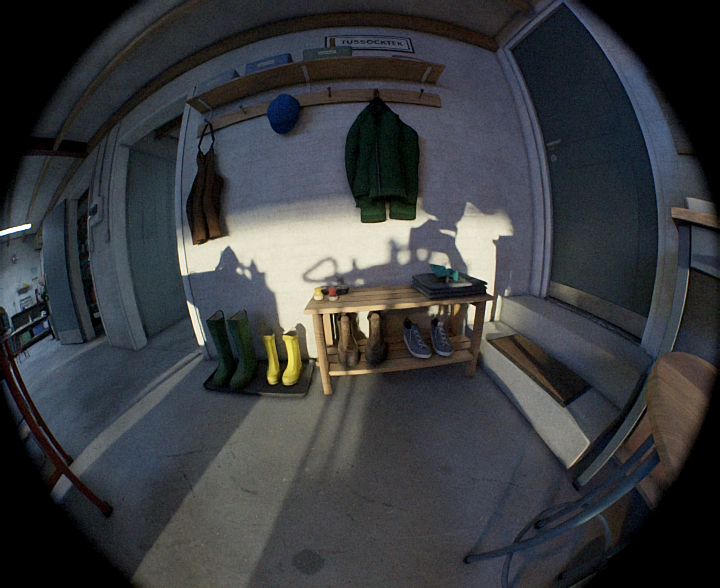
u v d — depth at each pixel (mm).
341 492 490
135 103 592
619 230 455
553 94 507
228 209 1034
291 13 499
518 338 976
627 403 270
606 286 591
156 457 439
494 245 1140
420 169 1018
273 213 1059
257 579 144
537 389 603
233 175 981
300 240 1106
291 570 203
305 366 1230
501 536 226
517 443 540
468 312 1251
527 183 1025
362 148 897
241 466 546
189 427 668
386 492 482
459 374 1048
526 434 562
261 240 1095
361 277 1171
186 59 547
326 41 715
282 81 777
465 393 896
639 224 316
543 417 533
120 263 1099
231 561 176
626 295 454
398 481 519
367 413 856
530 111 762
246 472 525
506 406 745
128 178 1128
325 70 741
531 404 621
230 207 1032
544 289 1091
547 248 1024
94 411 449
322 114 911
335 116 918
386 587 161
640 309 362
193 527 237
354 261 1147
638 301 376
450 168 1015
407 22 601
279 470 559
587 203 633
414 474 537
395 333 1268
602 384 418
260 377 1110
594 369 481
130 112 638
